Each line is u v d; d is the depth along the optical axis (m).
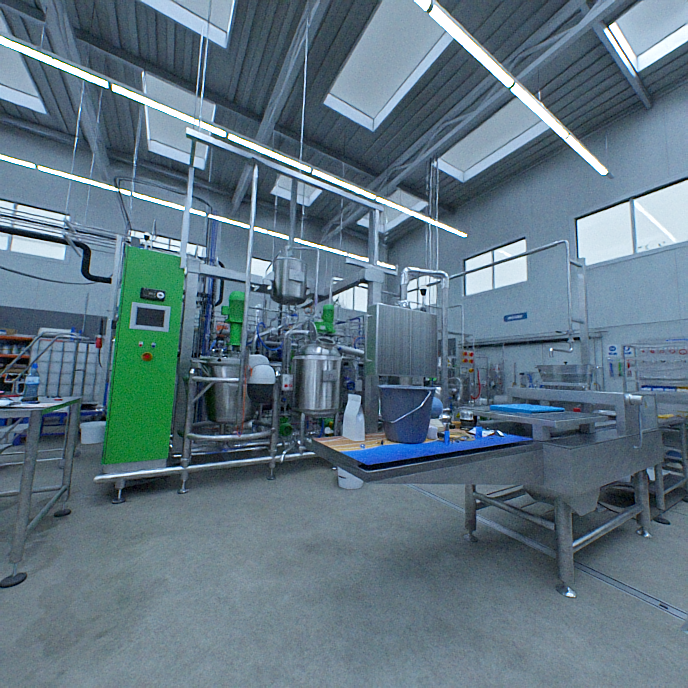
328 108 5.842
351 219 8.566
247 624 1.389
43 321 6.501
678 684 1.178
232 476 3.347
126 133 6.636
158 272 2.894
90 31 4.213
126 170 7.478
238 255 8.777
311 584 1.668
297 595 1.582
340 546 2.049
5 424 5.700
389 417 1.459
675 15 4.397
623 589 1.716
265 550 1.973
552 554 2.042
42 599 1.496
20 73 5.621
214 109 5.988
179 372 3.415
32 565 1.747
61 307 6.669
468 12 4.240
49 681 1.109
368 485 3.213
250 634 1.337
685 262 4.875
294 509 2.584
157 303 2.872
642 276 5.311
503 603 1.575
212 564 1.812
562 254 6.446
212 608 1.476
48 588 1.571
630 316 5.407
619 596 1.657
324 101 5.710
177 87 5.310
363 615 1.465
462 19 4.325
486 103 4.900
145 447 2.746
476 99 5.550
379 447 1.346
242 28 4.532
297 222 9.850
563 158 6.584
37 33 4.696
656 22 4.489
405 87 5.470
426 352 2.235
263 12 4.322
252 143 4.974
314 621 1.419
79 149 7.022
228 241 8.655
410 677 1.169
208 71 5.201
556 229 6.590
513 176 7.523
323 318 3.957
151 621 1.388
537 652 1.296
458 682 1.156
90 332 6.902
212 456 4.104
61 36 4.093
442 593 1.633
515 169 7.348
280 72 4.962
